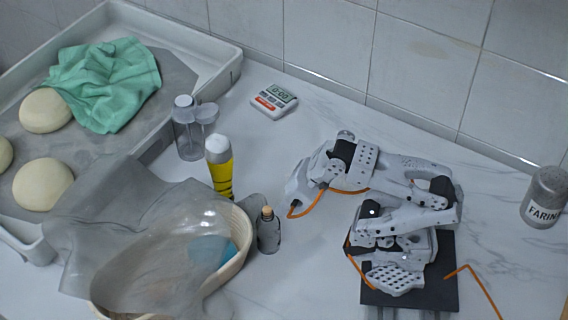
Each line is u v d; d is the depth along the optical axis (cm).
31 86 124.7
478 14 95.3
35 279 93.6
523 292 91.3
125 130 115.2
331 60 121.1
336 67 121.6
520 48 94.9
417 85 112.7
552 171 95.2
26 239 97.7
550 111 99.2
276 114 116.8
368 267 89.8
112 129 112.7
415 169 74.6
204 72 126.8
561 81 94.3
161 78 125.6
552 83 95.5
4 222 100.1
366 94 122.0
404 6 102.7
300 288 92.8
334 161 72.8
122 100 116.1
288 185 79.9
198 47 129.1
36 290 92.2
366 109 120.2
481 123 109.7
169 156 111.9
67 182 102.5
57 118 113.5
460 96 108.5
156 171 109.4
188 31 127.4
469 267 88.0
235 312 90.0
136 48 132.1
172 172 109.2
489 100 105.3
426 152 112.1
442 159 110.8
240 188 106.6
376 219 78.7
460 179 107.5
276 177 108.2
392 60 112.2
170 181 107.8
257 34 128.3
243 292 92.3
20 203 100.3
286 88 124.6
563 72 93.0
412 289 87.1
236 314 89.7
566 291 91.1
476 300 90.7
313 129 116.4
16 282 93.1
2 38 202.1
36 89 124.0
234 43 134.4
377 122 117.6
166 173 109.1
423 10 101.0
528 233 99.1
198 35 126.4
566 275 93.1
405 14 103.7
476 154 111.6
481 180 107.3
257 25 126.5
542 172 95.3
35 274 94.3
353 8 109.3
